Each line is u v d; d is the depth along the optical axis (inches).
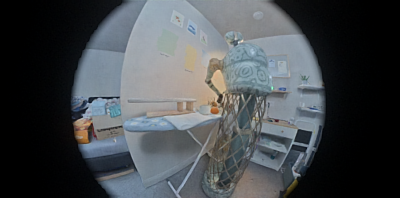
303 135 19.59
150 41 15.98
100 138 16.23
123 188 12.44
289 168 15.64
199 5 21.30
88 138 12.46
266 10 14.06
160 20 15.53
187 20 22.56
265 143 31.70
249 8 17.19
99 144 14.05
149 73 18.29
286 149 22.09
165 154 24.91
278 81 32.65
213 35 37.17
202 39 30.97
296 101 24.95
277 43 27.64
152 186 18.71
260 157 33.76
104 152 14.00
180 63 25.18
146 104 19.02
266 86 10.90
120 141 21.02
